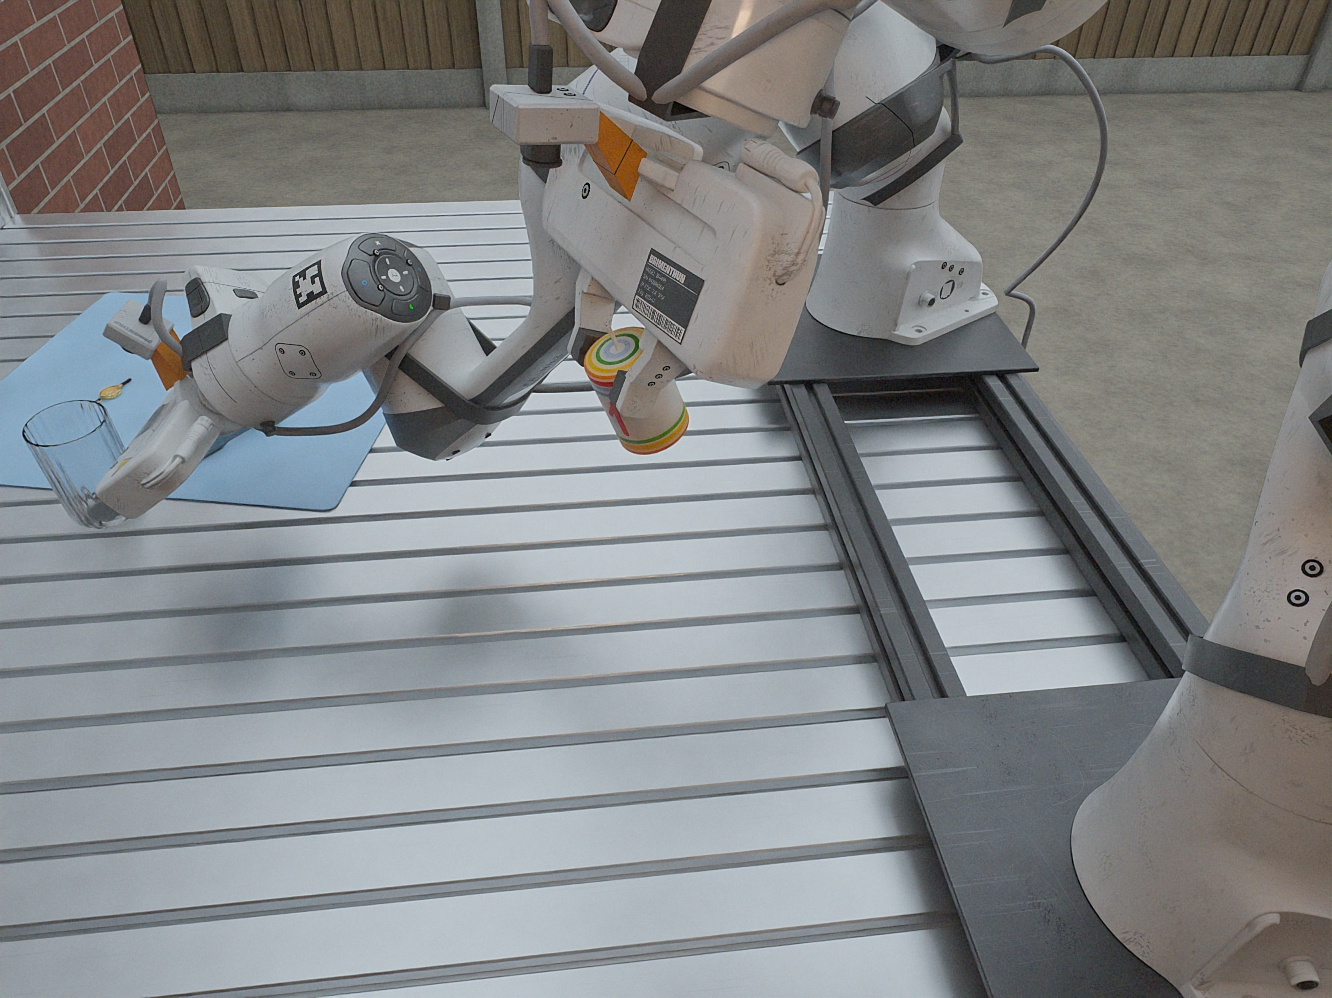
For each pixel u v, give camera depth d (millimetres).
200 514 884
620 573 833
